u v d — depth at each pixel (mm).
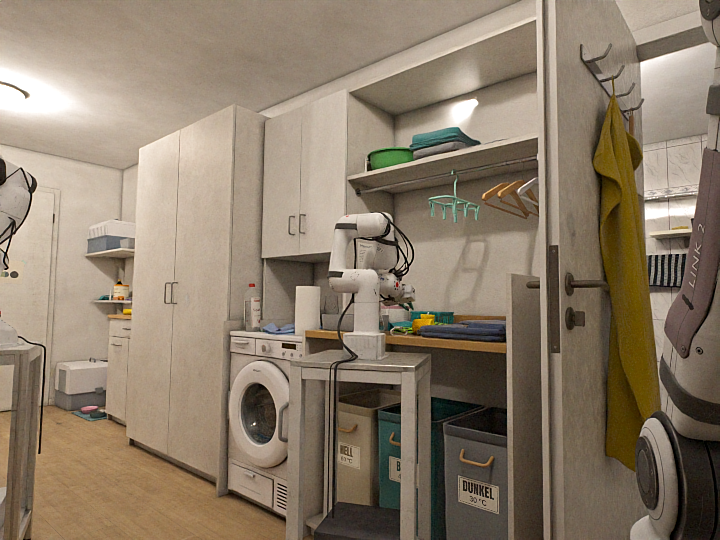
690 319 279
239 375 2318
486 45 1874
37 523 2085
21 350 1649
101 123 3696
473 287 2217
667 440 302
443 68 2061
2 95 3065
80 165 4702
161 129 3810
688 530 284
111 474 2682
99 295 4792
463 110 2310
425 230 2416
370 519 1470
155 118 3582
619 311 1245
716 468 281
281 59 2689
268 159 2676
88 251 4639
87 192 4741
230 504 2304
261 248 2698
